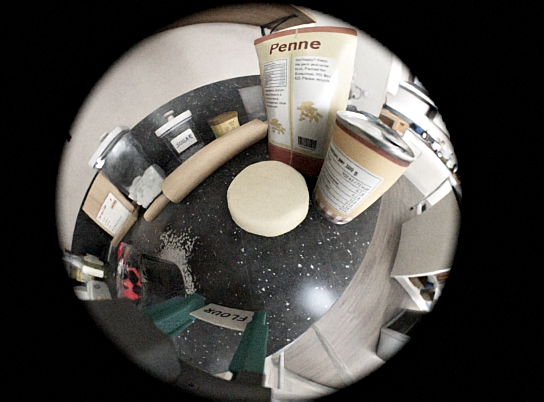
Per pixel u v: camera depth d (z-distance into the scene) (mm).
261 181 114
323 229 118
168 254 132
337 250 102
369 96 286
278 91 82
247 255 119
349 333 334
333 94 58
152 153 264
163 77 116
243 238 131
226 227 142
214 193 179
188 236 144
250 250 122
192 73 168
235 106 368
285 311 79
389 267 525
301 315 73
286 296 89
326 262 98
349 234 107
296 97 78
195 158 162
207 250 129
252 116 393
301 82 61
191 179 165
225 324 54
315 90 61
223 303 92
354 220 114
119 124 110
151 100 149
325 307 72
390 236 677
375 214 108
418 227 357
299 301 83
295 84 66
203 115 314
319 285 87
